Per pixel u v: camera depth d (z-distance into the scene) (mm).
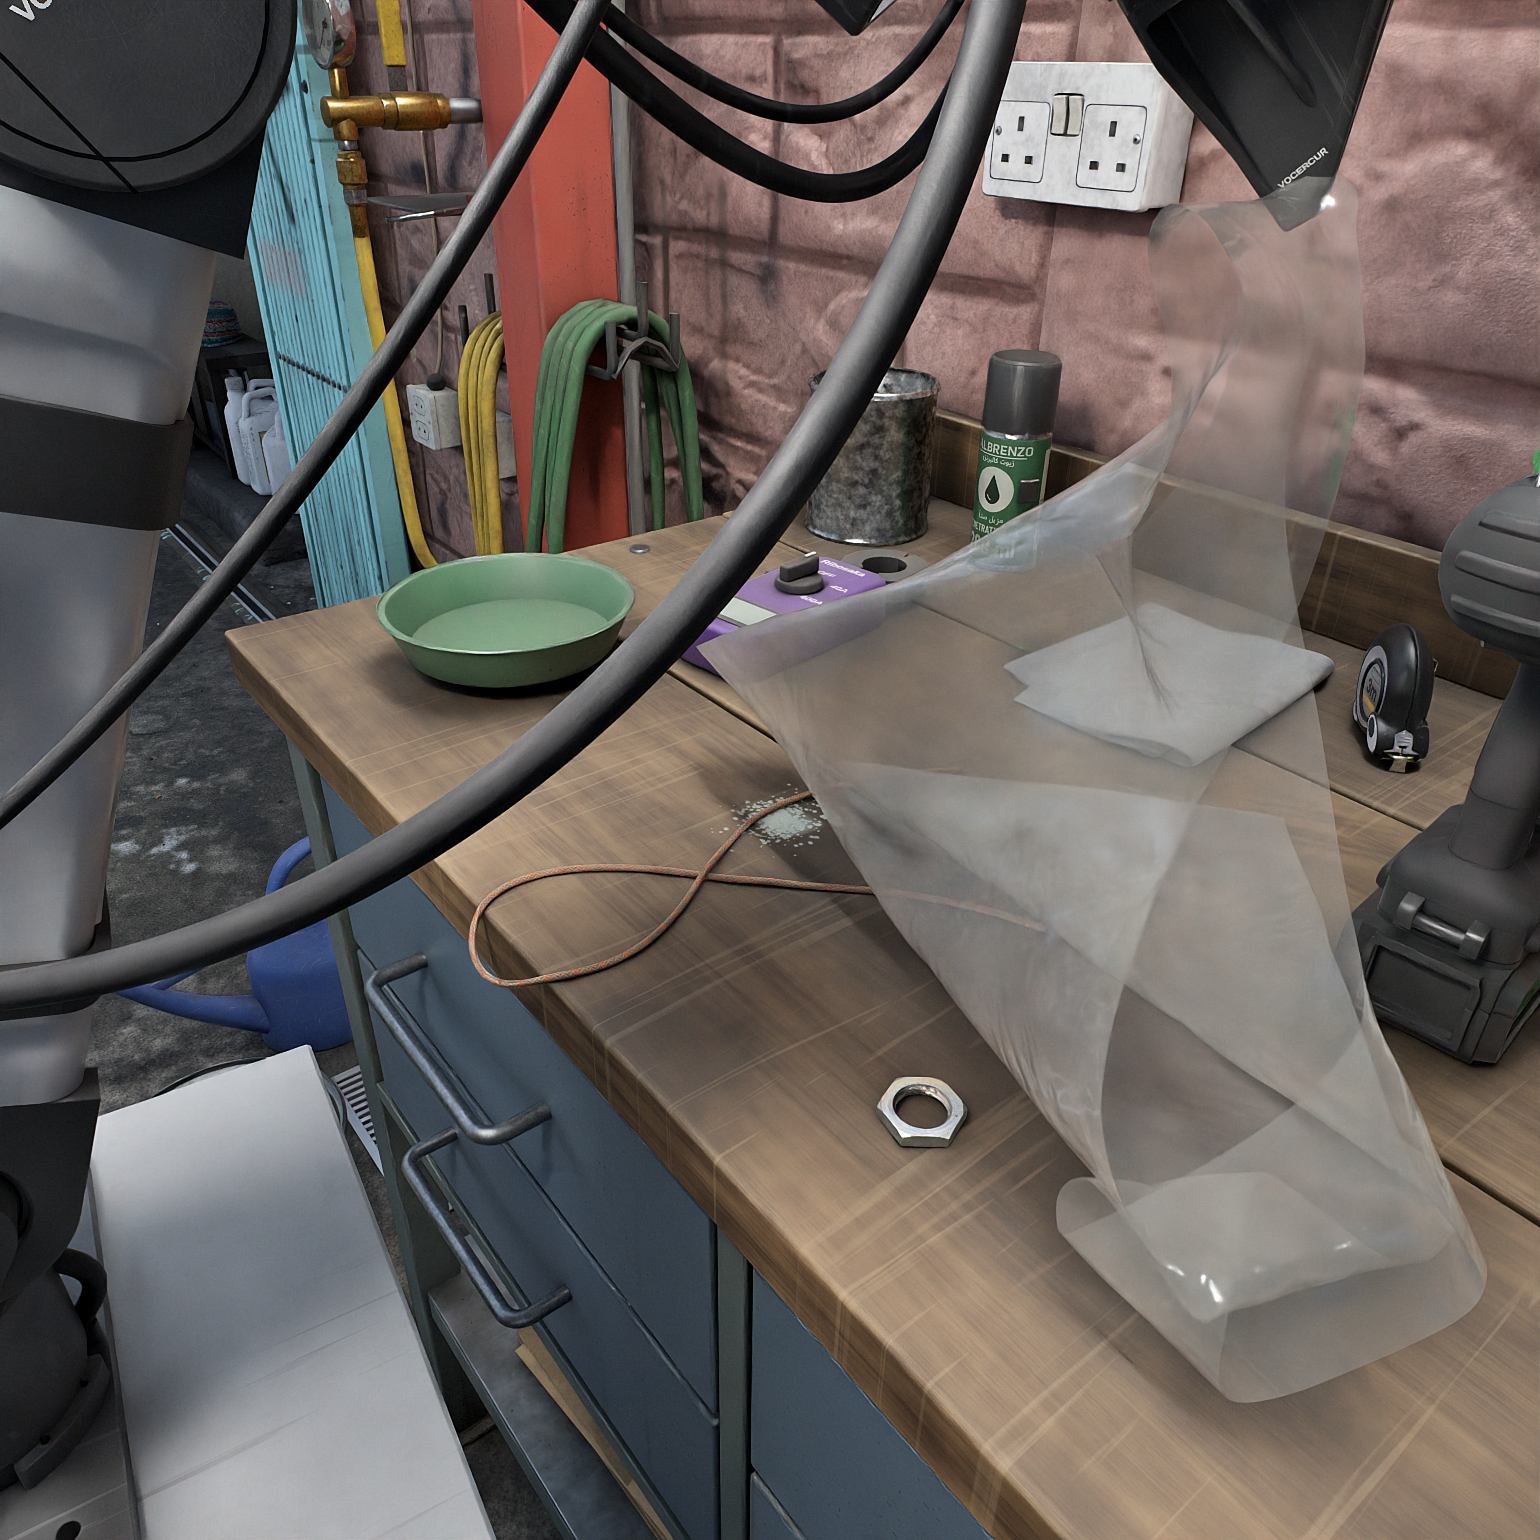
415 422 1853
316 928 1593
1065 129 813
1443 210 681
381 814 602
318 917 170
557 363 1124
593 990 476
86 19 181
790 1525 520
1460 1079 441
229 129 197
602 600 756
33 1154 278
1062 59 850
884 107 986
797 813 591
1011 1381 337
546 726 153
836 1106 425
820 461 144
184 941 179
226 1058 1648
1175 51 320
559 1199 641
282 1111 455
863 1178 398
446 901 559
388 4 1064
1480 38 645
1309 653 723
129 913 1923
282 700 696
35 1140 276
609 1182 566
